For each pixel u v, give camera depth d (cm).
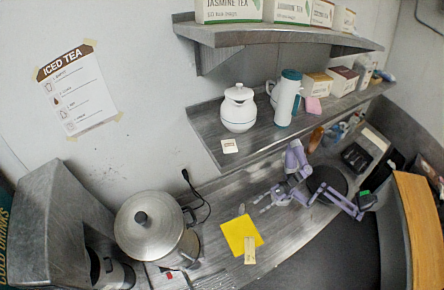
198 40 29.3
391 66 139.8
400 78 134.2
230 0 29.3
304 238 84.3
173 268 57.8
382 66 145.1
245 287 129.6
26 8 11.8
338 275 124.9
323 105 70.8
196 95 62.9
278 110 54.8
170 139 69.9
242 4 30.7
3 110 21.1
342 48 75.5
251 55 62.5
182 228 45.9
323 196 102.1
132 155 64.5
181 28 35.5
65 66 31.2
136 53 42.2
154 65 47.7
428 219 69.6
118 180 68.0
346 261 134.1
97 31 31.4
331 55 84.5
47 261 17.9
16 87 22.3
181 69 53.3
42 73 27.1
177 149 75.3
